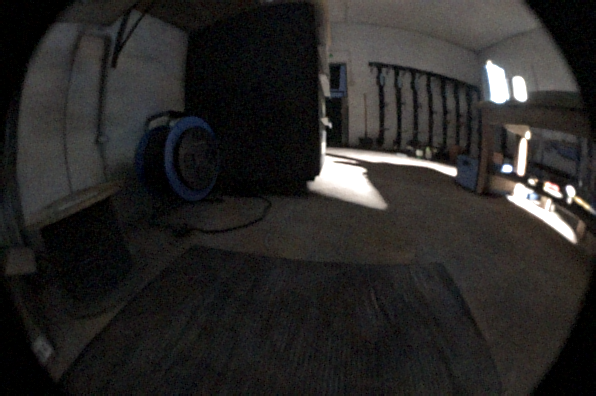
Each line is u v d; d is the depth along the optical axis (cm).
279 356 16.6
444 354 12.6
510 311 12.8
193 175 49.4
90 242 17.5
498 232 35.9
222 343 17.6
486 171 67.2
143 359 11.9
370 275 29.6
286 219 53.8
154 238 41.6
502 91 45.8
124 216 46.3
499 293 17.4
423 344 15.2
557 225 25.0
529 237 28.0
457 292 21.5
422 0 147.7
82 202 14.8
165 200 66.5
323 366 15.2
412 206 60.5
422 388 9.6
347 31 315.6
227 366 14.6
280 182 74.4
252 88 62.9
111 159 39.4
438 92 321.0
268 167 72.3
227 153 73.4
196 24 50.7
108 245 21.6
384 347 16.4
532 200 60.0
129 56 33.2
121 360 10.1
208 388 11.4
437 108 336.0
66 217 13.2
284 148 68.7
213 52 59.2
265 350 17.3
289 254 37.5
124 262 25.6
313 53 54.9
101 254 19.7
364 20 283.0
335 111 669.9
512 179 49.9
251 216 56.2
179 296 24.1
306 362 15.8
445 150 364.5
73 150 24.3
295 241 42.3
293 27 51.5
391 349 15.9
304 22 50.0
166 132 45.6
